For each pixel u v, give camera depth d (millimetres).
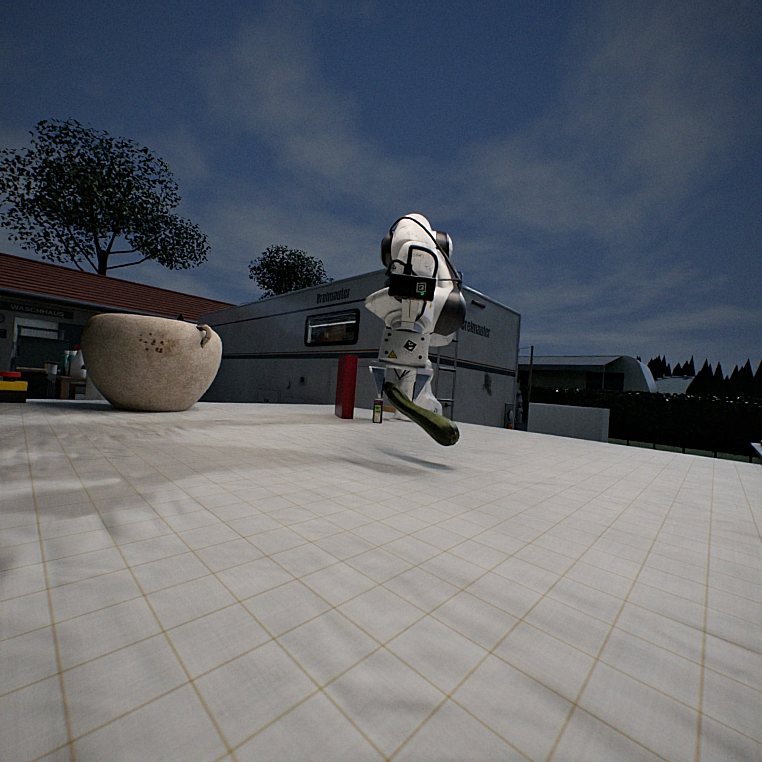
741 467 751
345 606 179
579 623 180
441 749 111
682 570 248
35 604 164
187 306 13626
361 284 3619
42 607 162
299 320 4387
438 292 734
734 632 182
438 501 362
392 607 181
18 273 10291
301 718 118
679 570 248
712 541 308
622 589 216
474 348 3956
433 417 535
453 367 3666
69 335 10360
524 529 303
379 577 209
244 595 182
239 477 394
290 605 177
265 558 221
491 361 4256
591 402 7867
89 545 221
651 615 192
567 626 177
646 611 195
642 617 189
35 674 127
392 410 2273
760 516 396
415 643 157
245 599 179
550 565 241
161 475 379
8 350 9563
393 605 183
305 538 254
